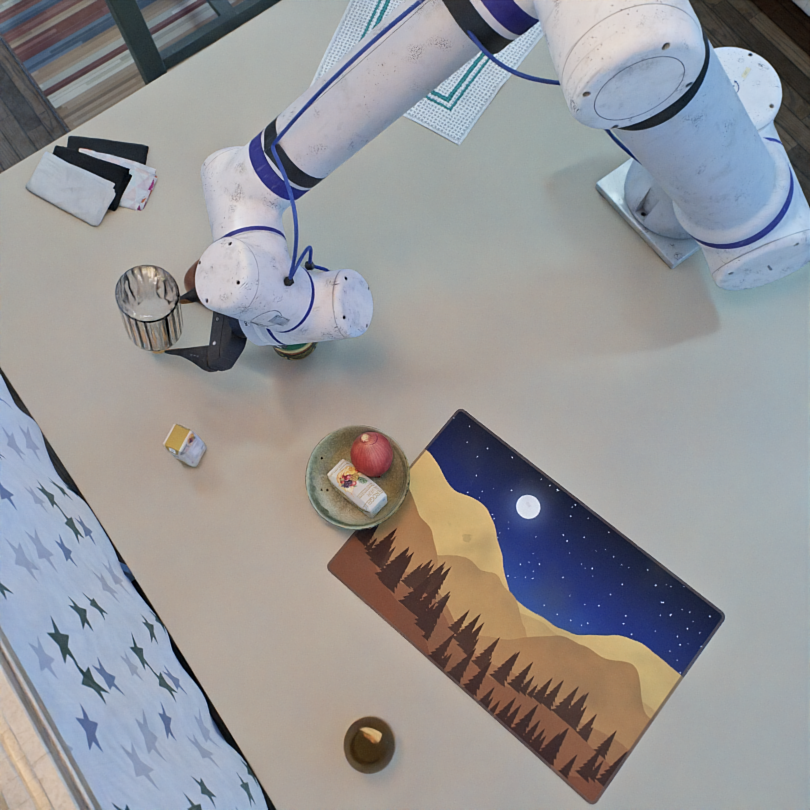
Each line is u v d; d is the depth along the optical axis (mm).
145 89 1781
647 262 1622
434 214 1671
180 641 1450
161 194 1707
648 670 1405
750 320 1580
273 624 1451
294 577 1473
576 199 1668
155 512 1517
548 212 1662
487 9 965
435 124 1727
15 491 1193
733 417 1527
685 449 1513
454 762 1378
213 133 1744
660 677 1401
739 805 1346
